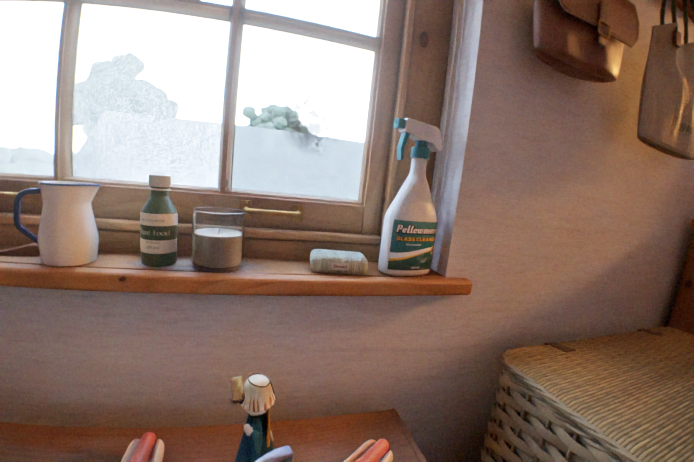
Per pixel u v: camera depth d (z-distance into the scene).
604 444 0.336
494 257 0.614
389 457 0.387
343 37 0.570
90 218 0.427
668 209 0.766
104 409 0.463
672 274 0.833
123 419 0.475
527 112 0.572
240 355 0.510
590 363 0.500
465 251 0.592
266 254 0.581
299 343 0.534
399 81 0.587
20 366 0.414
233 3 0.507
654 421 0.350
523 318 0.671
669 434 0.323
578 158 0.630
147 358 0.469
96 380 0.452
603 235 0.698
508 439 0.502
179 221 0.544
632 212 0.717
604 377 0.457
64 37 0.439
